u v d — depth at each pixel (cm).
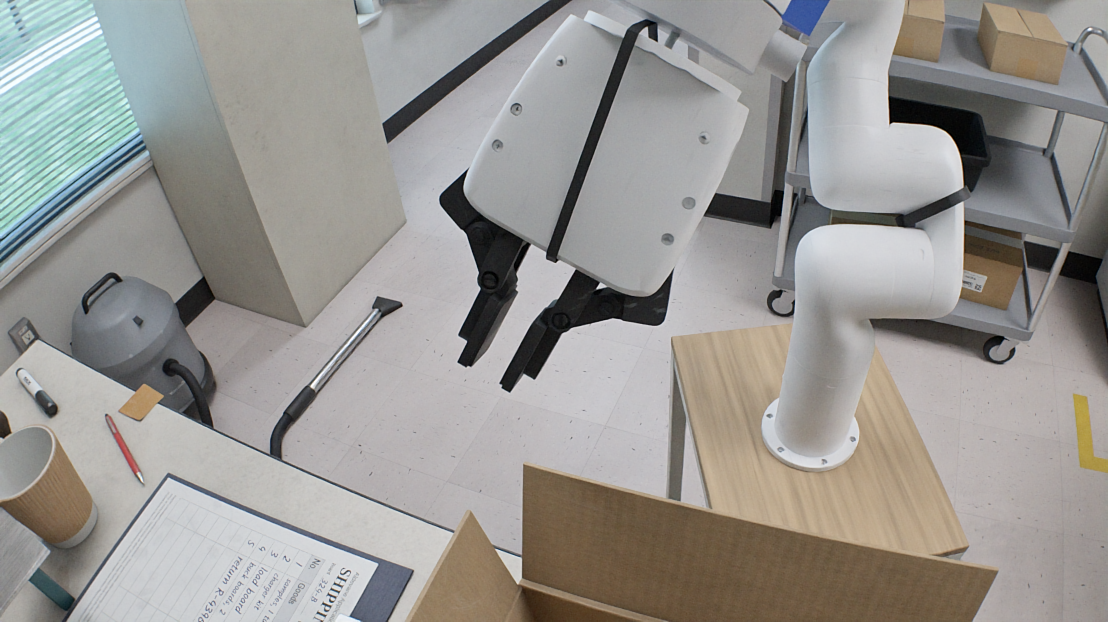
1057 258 156.5
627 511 39.2
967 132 180.6
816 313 68.0
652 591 40.9
